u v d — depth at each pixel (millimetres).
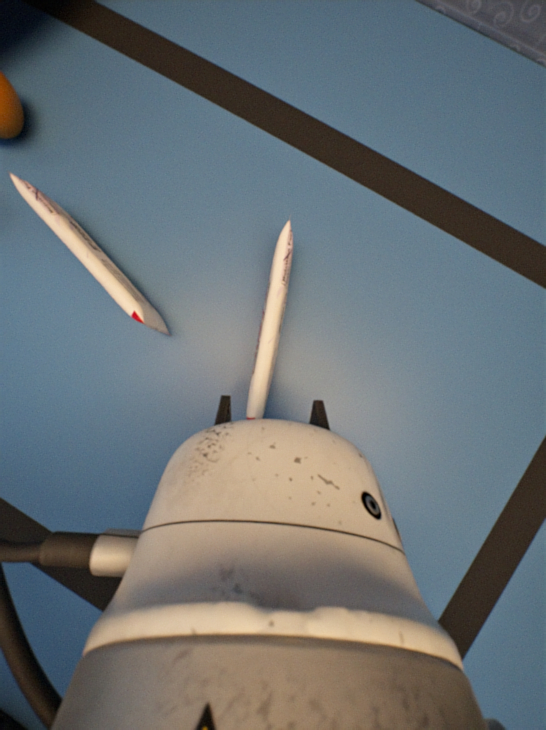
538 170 216
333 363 214
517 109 219
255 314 217
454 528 206
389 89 223
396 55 224
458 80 221
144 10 232
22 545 74
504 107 219
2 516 215
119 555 71
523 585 203
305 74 225
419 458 209
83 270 223
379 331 214
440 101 221
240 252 220
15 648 71
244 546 55
